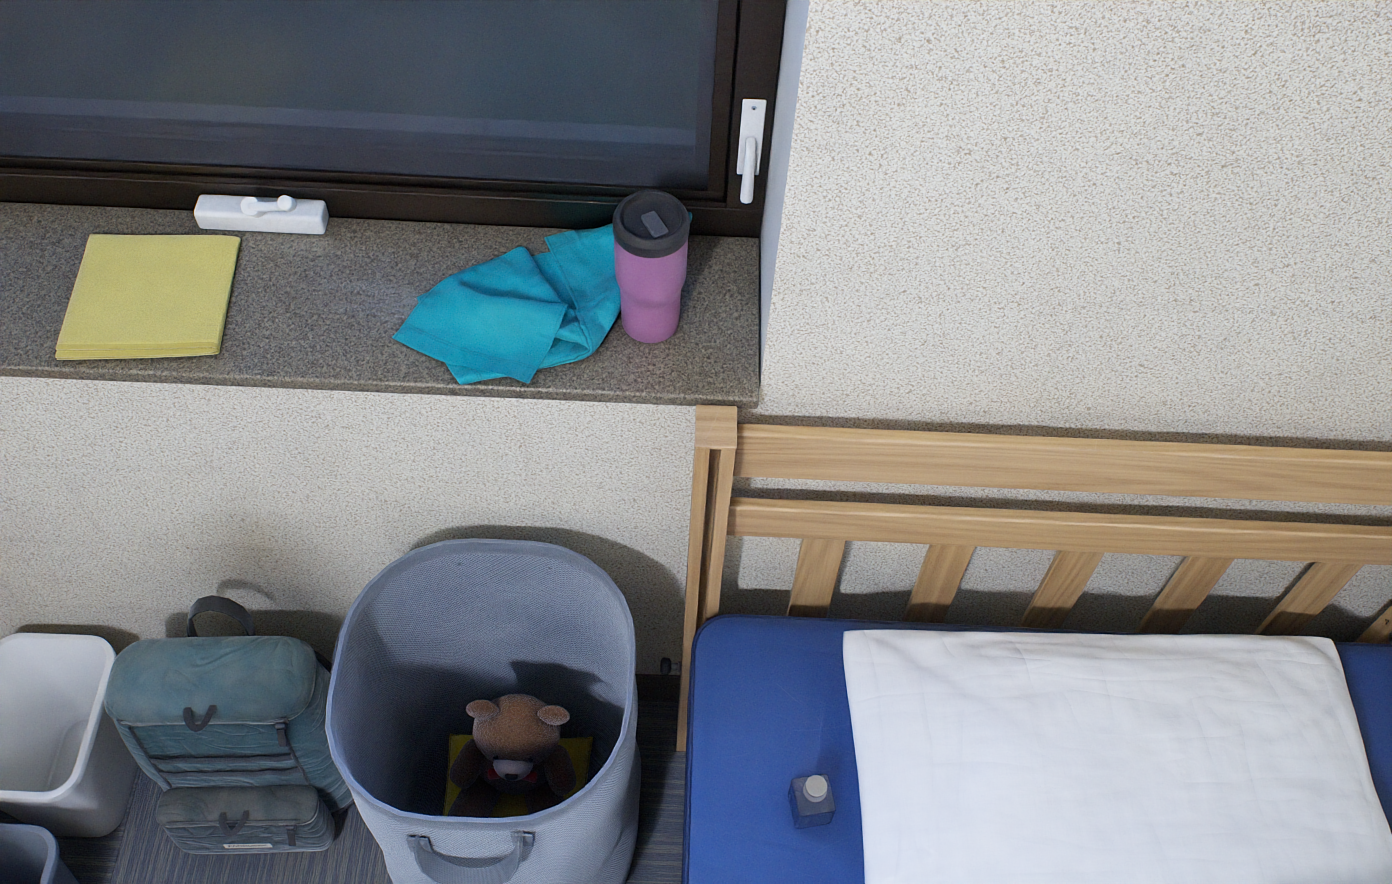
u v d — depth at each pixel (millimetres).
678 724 2092
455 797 1958
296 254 1557
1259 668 1615
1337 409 1497
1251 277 1318
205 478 1689
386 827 1550
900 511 1611
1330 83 1115
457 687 2041
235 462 1656
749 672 1695
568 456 1624
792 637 1725
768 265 1437
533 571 1748
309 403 1545
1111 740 1535
